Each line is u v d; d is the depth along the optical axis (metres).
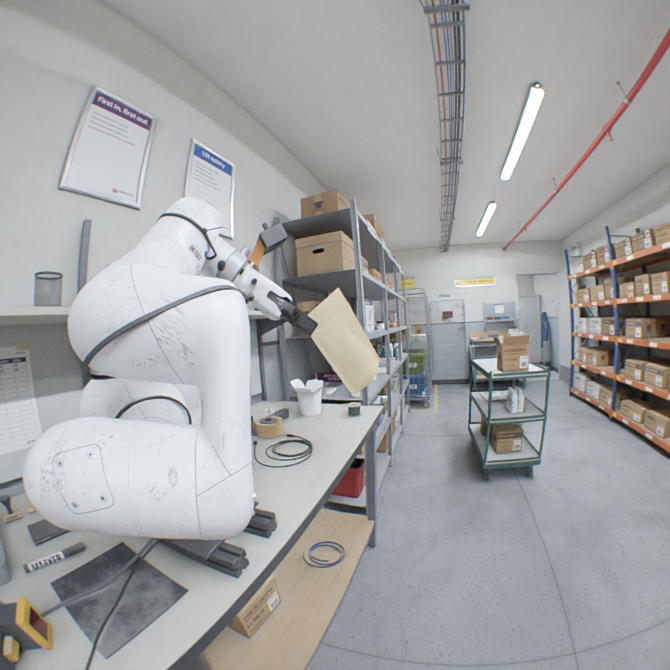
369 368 0.614
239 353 0.171
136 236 0.805
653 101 0.534
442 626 0.659
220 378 0.159
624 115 0.817
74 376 0.566
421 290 5.119
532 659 0.345
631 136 0.967
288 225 1.706
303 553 1.012
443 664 0.471
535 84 0.922
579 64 0.640
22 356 0.417
